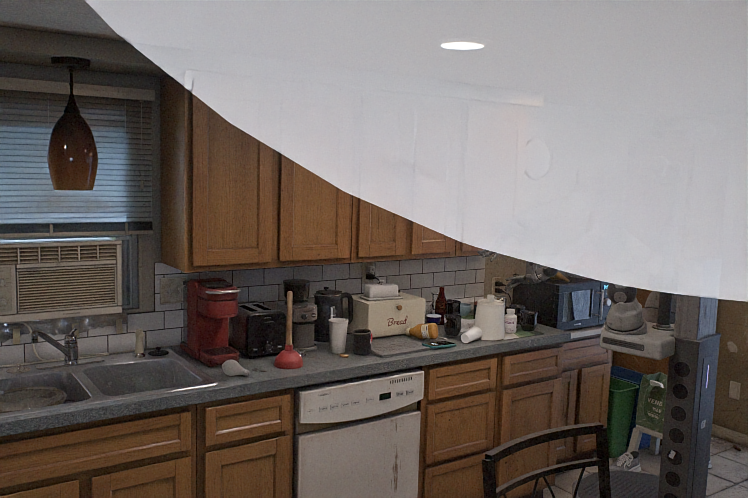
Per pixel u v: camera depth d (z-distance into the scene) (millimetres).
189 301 2898
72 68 2464
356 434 2899
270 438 2703
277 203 2944
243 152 2819
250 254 2878
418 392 3045
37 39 2316
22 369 2641
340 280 3518
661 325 3092
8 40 2270
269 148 2872
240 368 2657
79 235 2764
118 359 2833
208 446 2562
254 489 2673
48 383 2635
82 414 2266
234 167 2804
